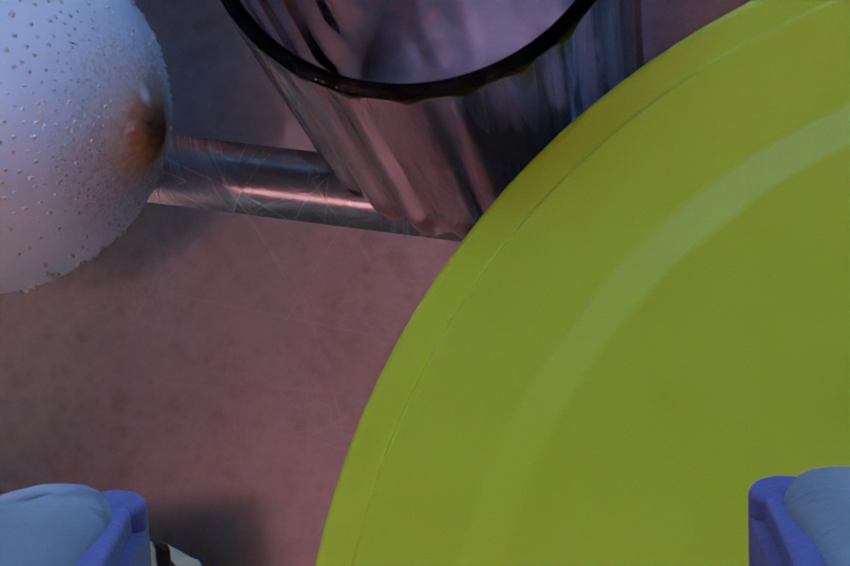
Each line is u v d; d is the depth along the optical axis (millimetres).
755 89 306
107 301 415
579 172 309
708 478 294
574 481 297
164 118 374
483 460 303
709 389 296
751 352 296
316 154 411
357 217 406
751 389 295
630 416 298
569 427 299
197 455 404
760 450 293
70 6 366
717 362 297
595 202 307
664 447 296
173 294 412
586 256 306
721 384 296
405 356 310
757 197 301
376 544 303
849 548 114
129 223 385
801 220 298
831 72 304
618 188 307
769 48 307
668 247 303
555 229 308
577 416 299
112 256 417
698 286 300
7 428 413
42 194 361
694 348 298
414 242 404
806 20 306
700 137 306
